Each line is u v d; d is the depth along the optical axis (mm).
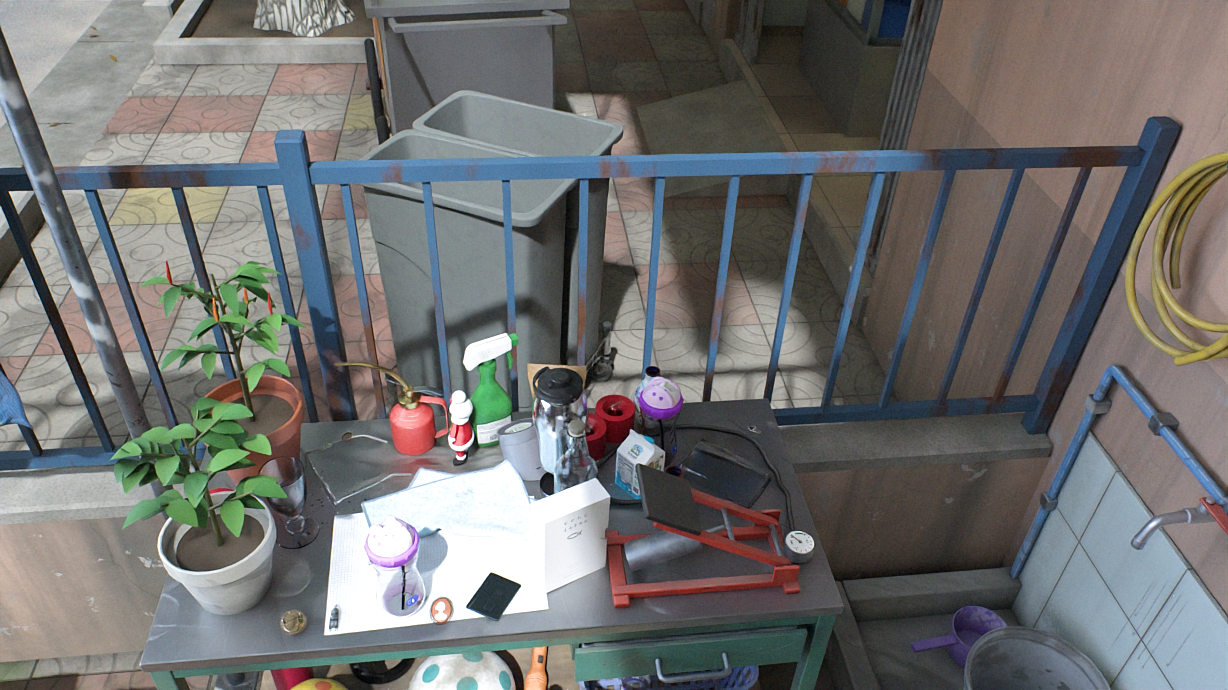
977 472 2184
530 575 1507
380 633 1413
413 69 3267
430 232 1658
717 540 1436
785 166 1661
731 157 1645
